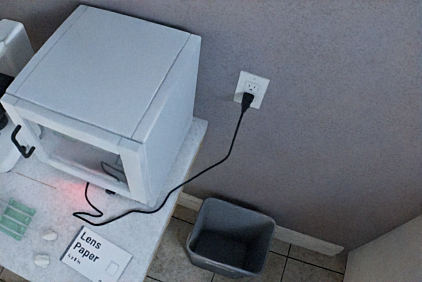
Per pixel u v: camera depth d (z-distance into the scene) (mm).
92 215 809
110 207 832
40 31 891
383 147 824
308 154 966
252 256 1415
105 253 764
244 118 928
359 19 562
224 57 762
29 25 883
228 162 1162
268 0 599
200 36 732
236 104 889
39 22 859
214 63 789
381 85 666
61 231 784
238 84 815
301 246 1592
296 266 1546
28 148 886
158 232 814
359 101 728
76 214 802
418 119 701
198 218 1261
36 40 934
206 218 1466
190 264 1505
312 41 642
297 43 660
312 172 1038
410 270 953
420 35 535
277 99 820
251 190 1285
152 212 829
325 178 1042
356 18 563
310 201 1203
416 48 561
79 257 751
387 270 1094
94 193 845
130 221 820
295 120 862
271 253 1568
